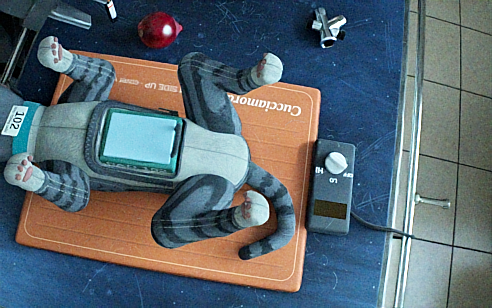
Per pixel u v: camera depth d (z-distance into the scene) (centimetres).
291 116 62.0
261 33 67.3
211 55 65.6
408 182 67.2
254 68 47.0
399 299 61.5
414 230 137.8
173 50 65.4
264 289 56.7
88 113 49.0
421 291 132.4
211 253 56.0
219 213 45.5
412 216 65.2
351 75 66.4
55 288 54.7
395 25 69.7
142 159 48.1
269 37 67.2
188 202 47.1
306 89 63.4
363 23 69.3
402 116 69.4
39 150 49.0
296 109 62.4
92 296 54.8
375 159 62.8
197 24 67.0
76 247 54.9
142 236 55.9
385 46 68.4
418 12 76.7
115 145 48.3
